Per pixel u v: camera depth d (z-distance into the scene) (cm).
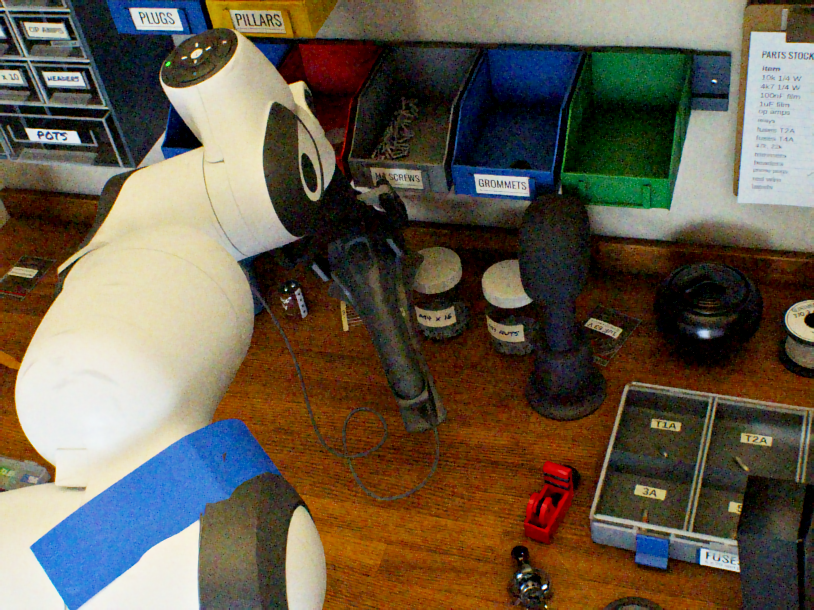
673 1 109.5
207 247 65.0
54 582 51.4
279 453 122.0
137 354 54.7
